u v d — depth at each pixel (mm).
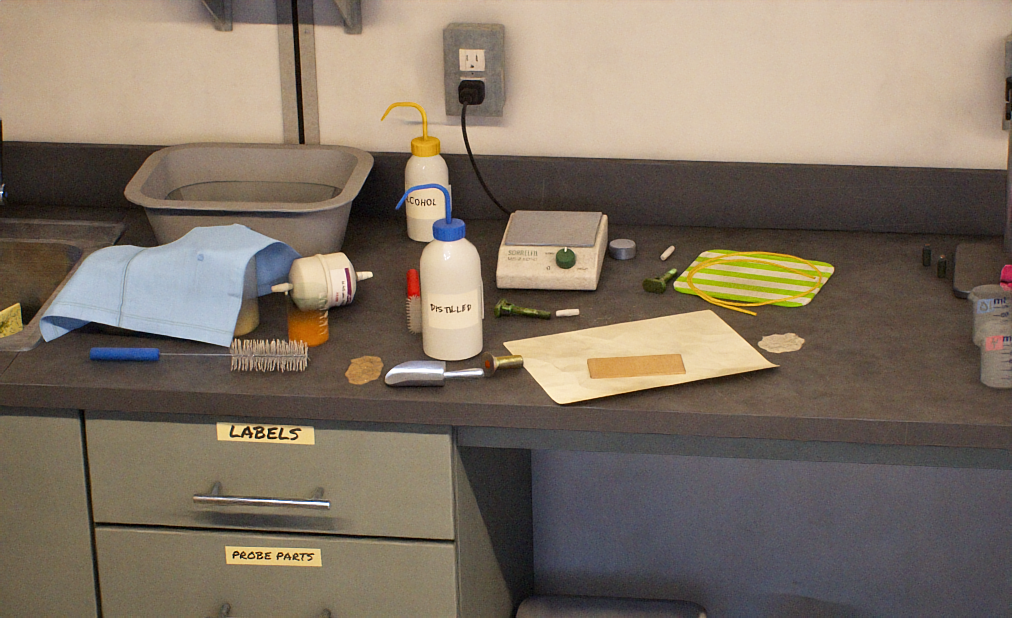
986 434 3332
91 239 3940
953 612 4123
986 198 3854
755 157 3903
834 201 3889
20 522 3602
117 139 4038
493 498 3796
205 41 3960
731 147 3903
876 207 3883
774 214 3909
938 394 3406
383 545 3535
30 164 4051
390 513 3517
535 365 3512
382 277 3791
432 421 3436
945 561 4094
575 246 3744
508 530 3938
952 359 3499
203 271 3570
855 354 3520
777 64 3847
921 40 3804
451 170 3957
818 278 3740
